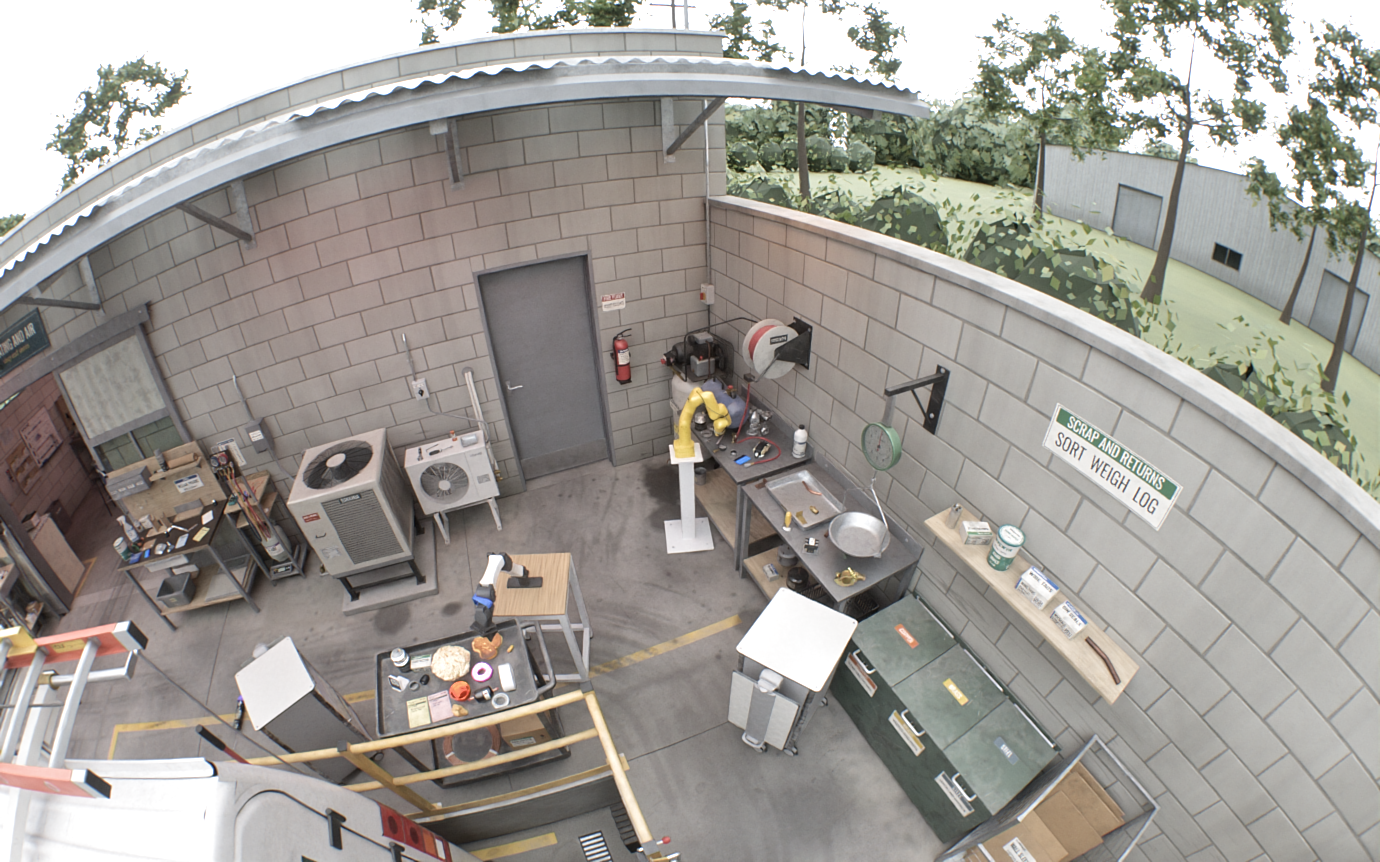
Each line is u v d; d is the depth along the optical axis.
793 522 2.815
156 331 2.398
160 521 2.842
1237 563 0.871
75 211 1.593
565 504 4.358
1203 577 1.002
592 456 4.801
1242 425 0.829
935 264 1.933
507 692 2.015
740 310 3.773
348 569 3.134
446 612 3.346
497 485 4.020
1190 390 0.996
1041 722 1.745
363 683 2.768
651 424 4.711
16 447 2.846
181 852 0.430
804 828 2.035
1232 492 0.891
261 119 2.148
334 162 2.554
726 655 3.034
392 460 3.478
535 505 4.357
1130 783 1.199
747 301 3.635
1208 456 0.972
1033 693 1.800
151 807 0.485
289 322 2.932
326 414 3.386
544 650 2.158
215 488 3.035
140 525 2.701
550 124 3.042
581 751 2.492
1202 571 1.006
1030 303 1.537
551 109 2.986
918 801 1.975
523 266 3.645
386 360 3.414
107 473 2.468
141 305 2.186
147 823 0.445
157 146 1.807
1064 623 1.465
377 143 2.625
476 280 3.418
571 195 3.377
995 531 1.966
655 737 2.569
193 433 2.883
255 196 2.392
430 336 3.478
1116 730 1.322
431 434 3.867
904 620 2.424
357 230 2.864
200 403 2.822
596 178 3.379
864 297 2.460
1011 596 1.666
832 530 2.514
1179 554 1.099
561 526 4.123
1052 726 1.677
